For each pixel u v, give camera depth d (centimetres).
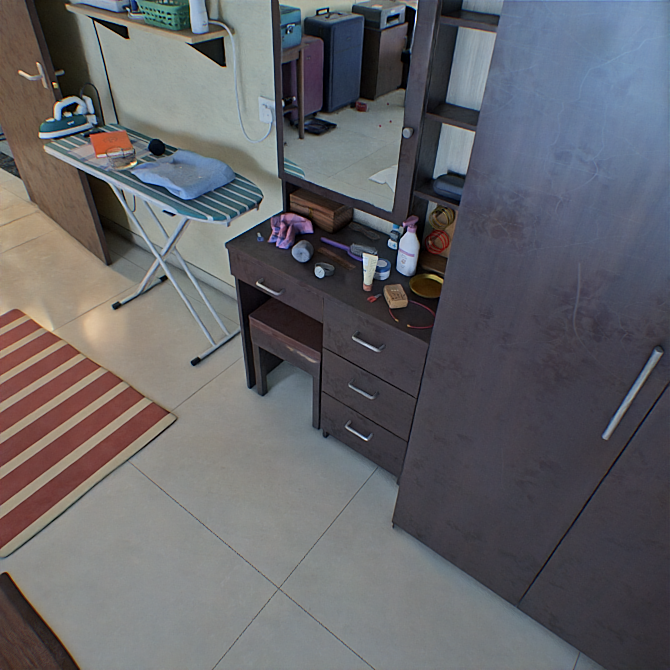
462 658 155.1
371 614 163.3
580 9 71.3
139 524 182.7
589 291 91.7
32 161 302.3
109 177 200.4
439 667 153.1
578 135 79.7
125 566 171.8
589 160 80.6
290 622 160.8
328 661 153.3
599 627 139.5
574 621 144.9
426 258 174.0
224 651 154.3
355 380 176.1
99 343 249.4
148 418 216.0
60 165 271.5
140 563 172.7
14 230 320.8
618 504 113.1
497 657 155.6
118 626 158.4
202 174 196.0
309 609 163.8
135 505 188.0
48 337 249.9
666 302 84.7
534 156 85.3
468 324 112.3
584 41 72.9
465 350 116.8
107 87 249.3
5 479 192.9
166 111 231.7
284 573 171.8
